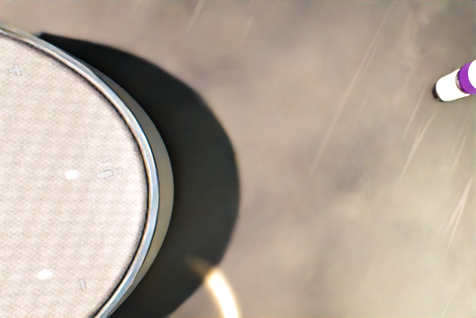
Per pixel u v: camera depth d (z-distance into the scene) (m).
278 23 0.191
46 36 0.165
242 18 0.186
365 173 0.201
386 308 0.202
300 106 0.192
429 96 0.213
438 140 0.214
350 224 0.198
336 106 0.198
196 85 0.179
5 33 0.135
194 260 0.176
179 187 0.176
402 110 0.208
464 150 0.219
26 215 0.133
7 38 0.134
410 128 0.209
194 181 0.177
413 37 0.212
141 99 0.173
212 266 0.178
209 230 0.178
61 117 0.137
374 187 0.202
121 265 0.140
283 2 0.192
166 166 0.157
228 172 0.182
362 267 0.199
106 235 0.139
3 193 0.132
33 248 0.134
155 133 0.158
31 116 0.135
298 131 0.192
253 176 0.185
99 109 0.140
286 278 0.187
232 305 0.180
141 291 0.170
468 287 0.216
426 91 0.213
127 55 0.172
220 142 0.181
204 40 0.181
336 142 0.197
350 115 0.200
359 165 0.200
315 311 0.191
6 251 0.132
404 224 0.206
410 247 0.207
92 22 0.169
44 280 0.134
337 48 0.199
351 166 0.199
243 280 0.182
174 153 0.176
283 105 0.190
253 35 0.187
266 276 0.185
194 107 0.179
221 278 0.179
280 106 0.189
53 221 0.135
